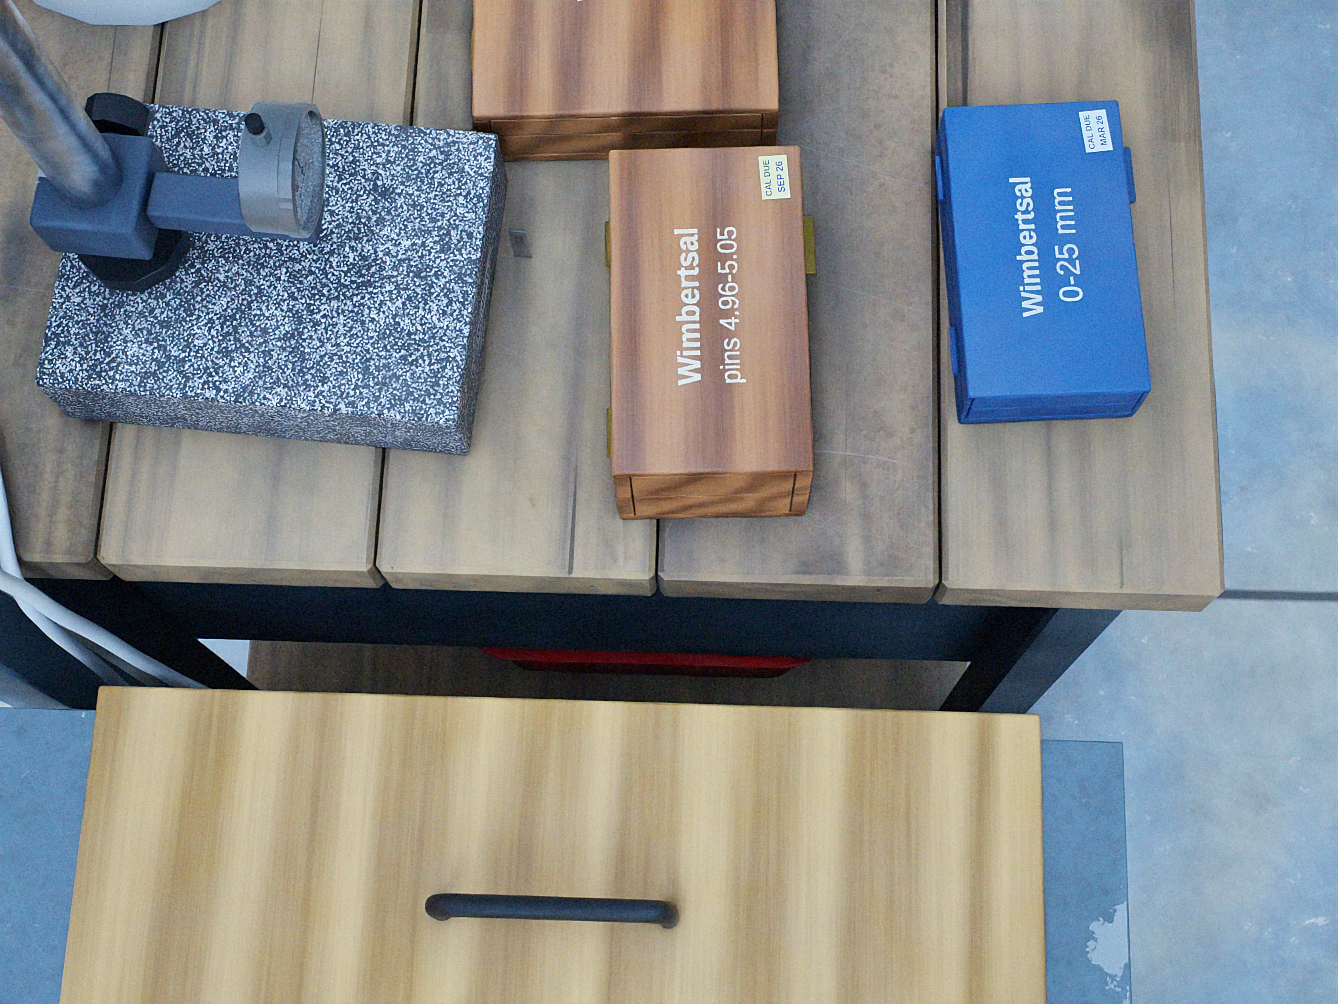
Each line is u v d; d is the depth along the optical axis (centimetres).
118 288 86.8
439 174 88.5
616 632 127.6
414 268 87.2
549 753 83.2
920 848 81.8
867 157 93.9
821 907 81.1
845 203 93.2
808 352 83.1
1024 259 87.9
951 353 88.4
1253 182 189.4
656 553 90.0
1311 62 193.2
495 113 89.4
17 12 69.0
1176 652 175.7
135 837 82.5
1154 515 88.3
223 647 177.3
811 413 82.3
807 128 94.4
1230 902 169.0
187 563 88.6
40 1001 92.5
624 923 81.1
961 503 88.6
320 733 83.7
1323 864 169.8
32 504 89.4
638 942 80.8
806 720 83.5
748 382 82.6
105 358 86.1
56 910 93.7
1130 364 86.3
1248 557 178.2
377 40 96.3
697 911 81.2
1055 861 93.6
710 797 82.6
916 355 90.8
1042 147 89.5
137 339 86.4
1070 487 88.8
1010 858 81.6
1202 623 176.4
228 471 89.7
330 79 95.7
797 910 81.1
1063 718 174.1
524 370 90.9
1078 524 88.3
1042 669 115.2
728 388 82.5
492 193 89.2
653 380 82.7
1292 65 193.1
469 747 83.4
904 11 96.3
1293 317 185.1
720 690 161.2
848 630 124.5
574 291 92.1
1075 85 94.9
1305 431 181.7
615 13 90.8
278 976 80.7
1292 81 192.6
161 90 95.7
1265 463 180.9
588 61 90.1
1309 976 167.0
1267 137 190.8
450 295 86.7
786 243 84.5
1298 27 194.4
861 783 82.6
